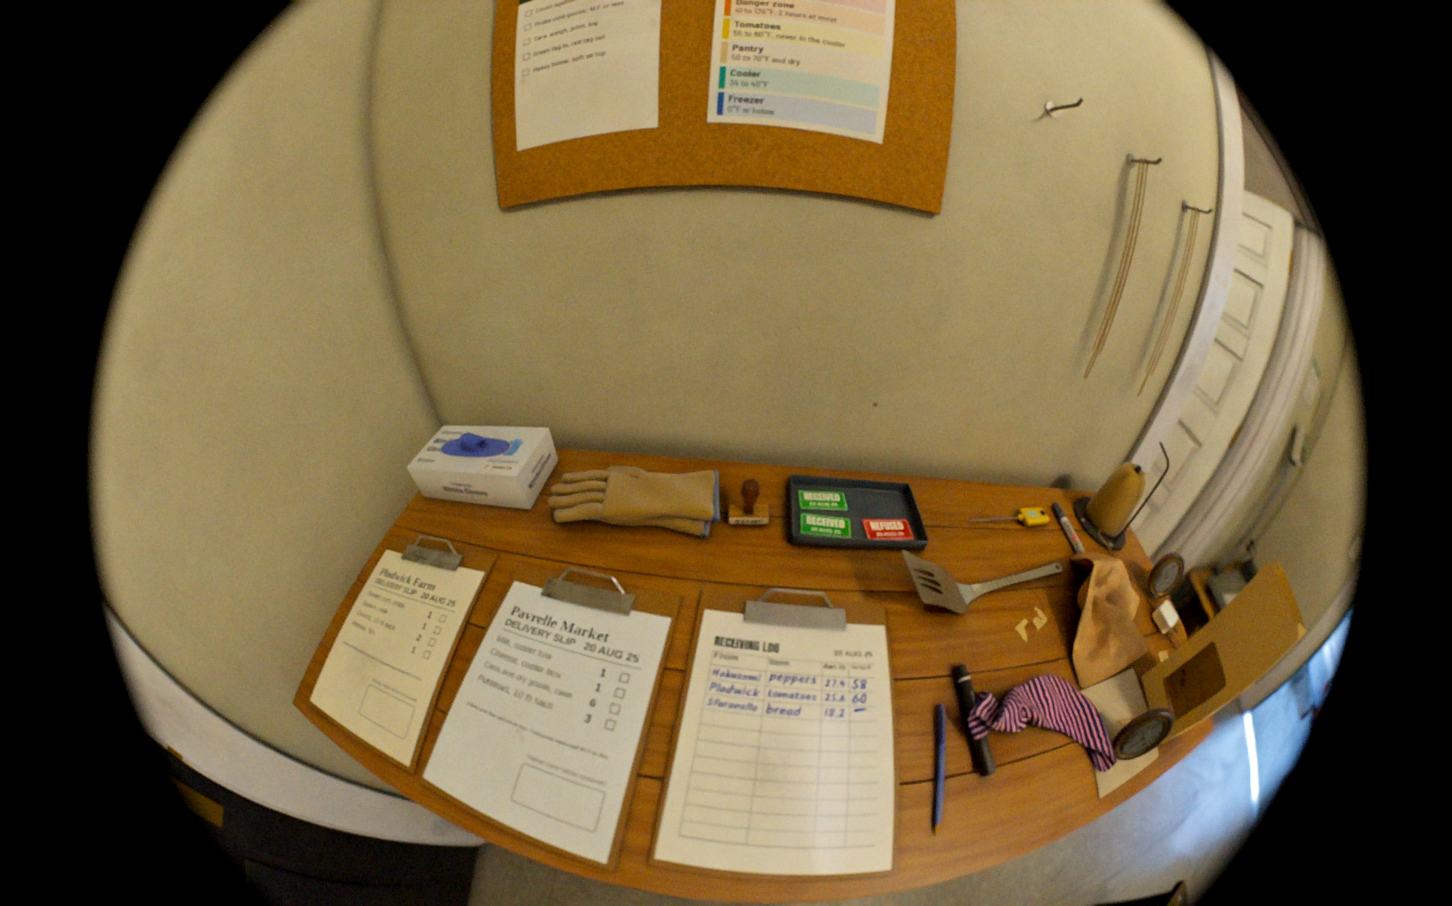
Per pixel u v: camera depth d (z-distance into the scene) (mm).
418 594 403
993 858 184
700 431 650
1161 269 311
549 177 381
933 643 393
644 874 208
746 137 346
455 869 461
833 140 337
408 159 336
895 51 240
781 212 415
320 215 272
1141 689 275
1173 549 872
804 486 598
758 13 229
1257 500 534
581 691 343
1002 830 206
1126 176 245
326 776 251
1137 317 384
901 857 211
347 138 244
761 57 273
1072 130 239
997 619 409
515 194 393
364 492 491
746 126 336
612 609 420
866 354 530
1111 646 323
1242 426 514
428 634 363
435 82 256
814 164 360
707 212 422
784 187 384
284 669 261
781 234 434
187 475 130
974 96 261
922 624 414
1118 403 496
